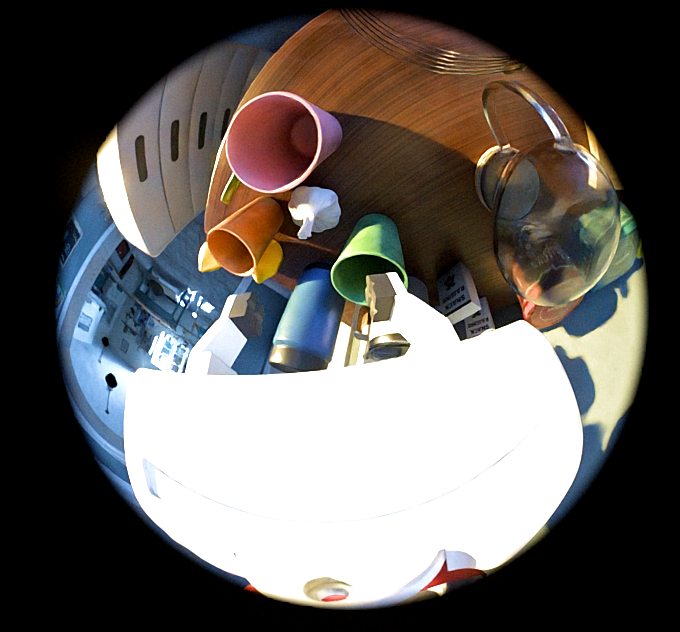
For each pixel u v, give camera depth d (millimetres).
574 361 105
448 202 150
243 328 70
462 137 85
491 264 198
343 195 173
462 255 203
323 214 157
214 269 237
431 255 219
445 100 57
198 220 1147
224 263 175
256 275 229
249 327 70
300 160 124
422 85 51
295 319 209
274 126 81
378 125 99
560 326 154
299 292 236
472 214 151
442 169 122
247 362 1315
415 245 212
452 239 189
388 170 139
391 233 162
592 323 83
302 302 222
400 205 171
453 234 182
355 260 207
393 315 77
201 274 1992
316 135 111
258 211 159
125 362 1798
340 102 81
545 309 135
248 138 70
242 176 84
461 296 190
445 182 133
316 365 196
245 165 83
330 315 229
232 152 67
